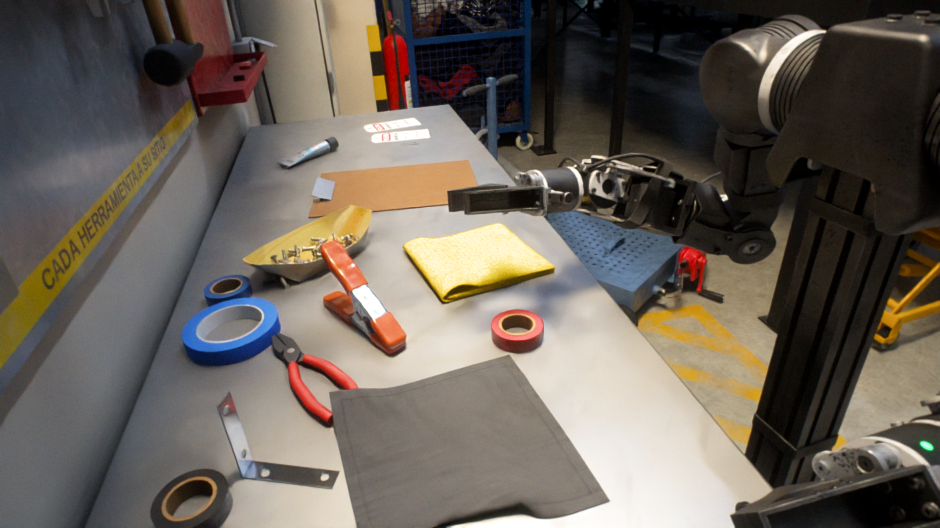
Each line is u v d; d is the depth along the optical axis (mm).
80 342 543
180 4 866
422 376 623
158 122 809
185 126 940
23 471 432
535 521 460
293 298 781
